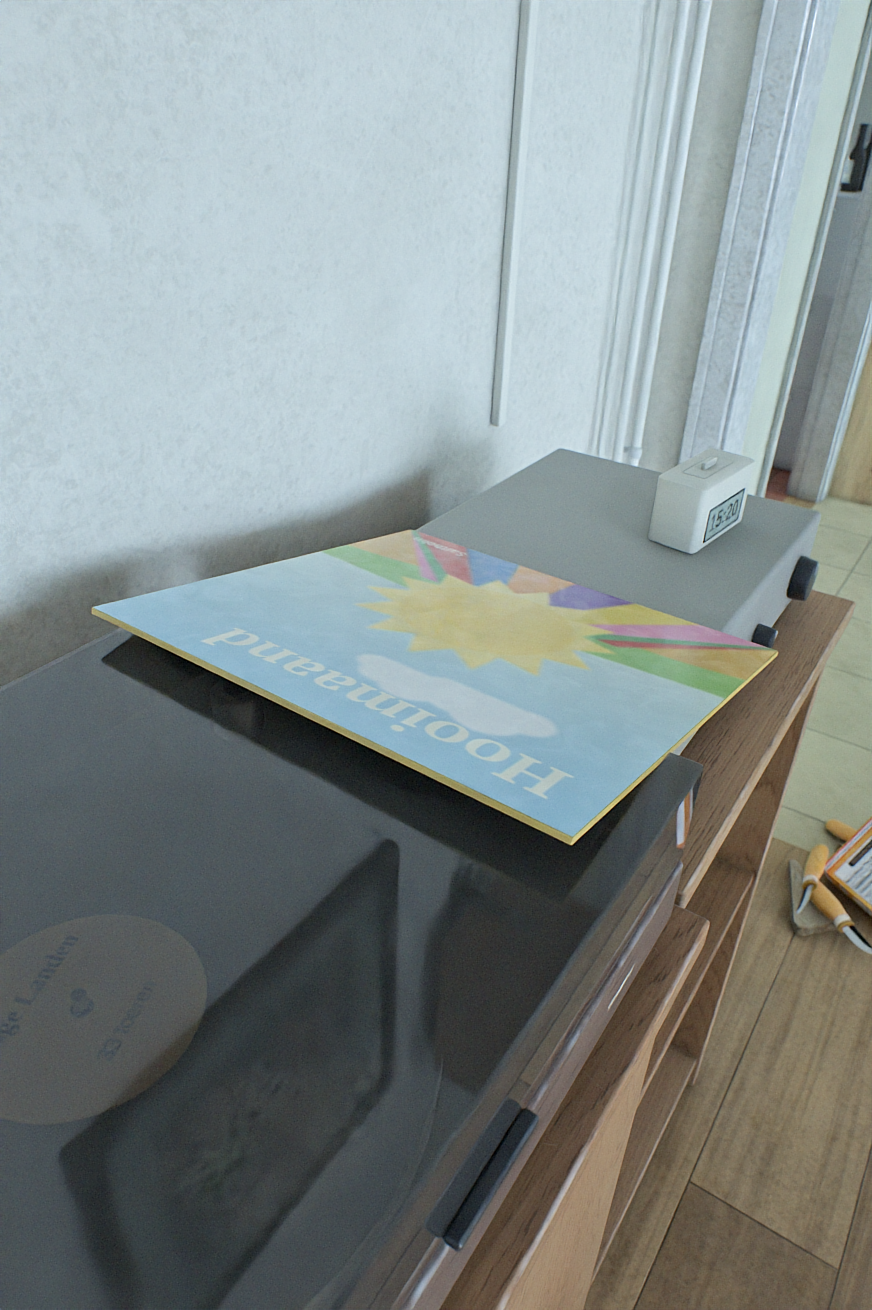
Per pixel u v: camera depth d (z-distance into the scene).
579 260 1.116
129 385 0.622
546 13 0.891
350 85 0.704
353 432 0.848
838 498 3.254
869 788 1.889
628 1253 1.115
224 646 0.509
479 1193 0.335
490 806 0.404
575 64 0.965
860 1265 1.113
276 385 0.742
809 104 1.191
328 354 0.784
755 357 1.364
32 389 0.563
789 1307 1.071
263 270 0.690
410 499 0.968
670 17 1.111
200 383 0.674
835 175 1.958
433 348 0.914
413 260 0.840
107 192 0.562
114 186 0.565
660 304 1.275
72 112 0.527
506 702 0.494
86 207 0.554
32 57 0.498
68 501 0.611
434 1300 0.337
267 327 0.713
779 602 0.812
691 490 0.740
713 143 1.221
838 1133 1.255
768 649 0.631
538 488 0.875
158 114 0.574
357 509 0.893
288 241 0.702
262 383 0.728
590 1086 0.452
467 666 0.531
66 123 0.526
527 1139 0.354
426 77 0.774
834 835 1.764
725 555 0.766
